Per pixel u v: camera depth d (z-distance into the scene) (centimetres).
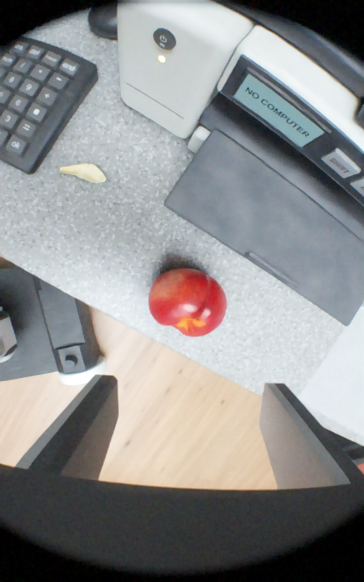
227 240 23.2
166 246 28.4
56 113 23.7
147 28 14.0
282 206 23.5
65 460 5.2
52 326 97.5
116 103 25.9
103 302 28.2
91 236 27.2
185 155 27.5
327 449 5.5
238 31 12.8
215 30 12.6
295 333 31.9
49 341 100.2
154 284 24.6
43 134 23.9
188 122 22.8
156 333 29.5
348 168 16.6
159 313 23.4
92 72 23.4
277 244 23.9
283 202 23.5
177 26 13.0
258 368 31.8
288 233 23.9
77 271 27.4
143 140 26.8
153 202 27.7
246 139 22.3
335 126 14.4
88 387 8.6
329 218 24.3
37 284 94.4
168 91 19.7
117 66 25.3
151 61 17.1
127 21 14.0
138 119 26.4
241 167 22.5
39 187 25.9
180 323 25.4
